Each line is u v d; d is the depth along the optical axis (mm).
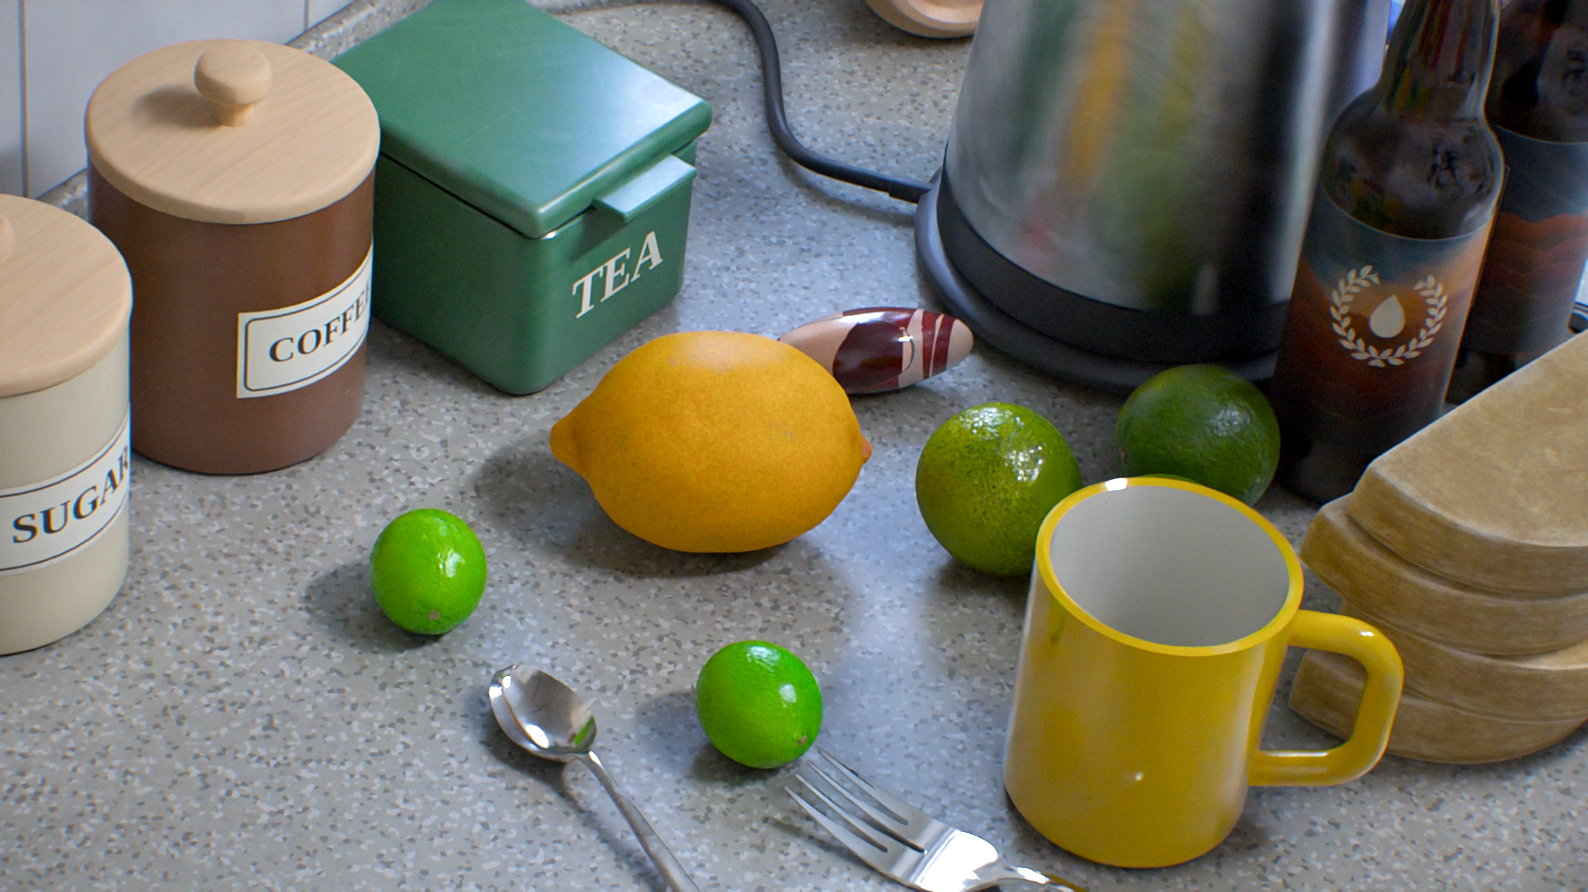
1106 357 1430
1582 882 1271
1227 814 1252
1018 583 1353
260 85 1297
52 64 1379
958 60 1591
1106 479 1400
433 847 1229
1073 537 1248
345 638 1297
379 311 1418
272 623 1298
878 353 1402
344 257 1319
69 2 1372
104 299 1234
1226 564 1258
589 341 1409
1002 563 1331
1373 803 1288
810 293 1464
